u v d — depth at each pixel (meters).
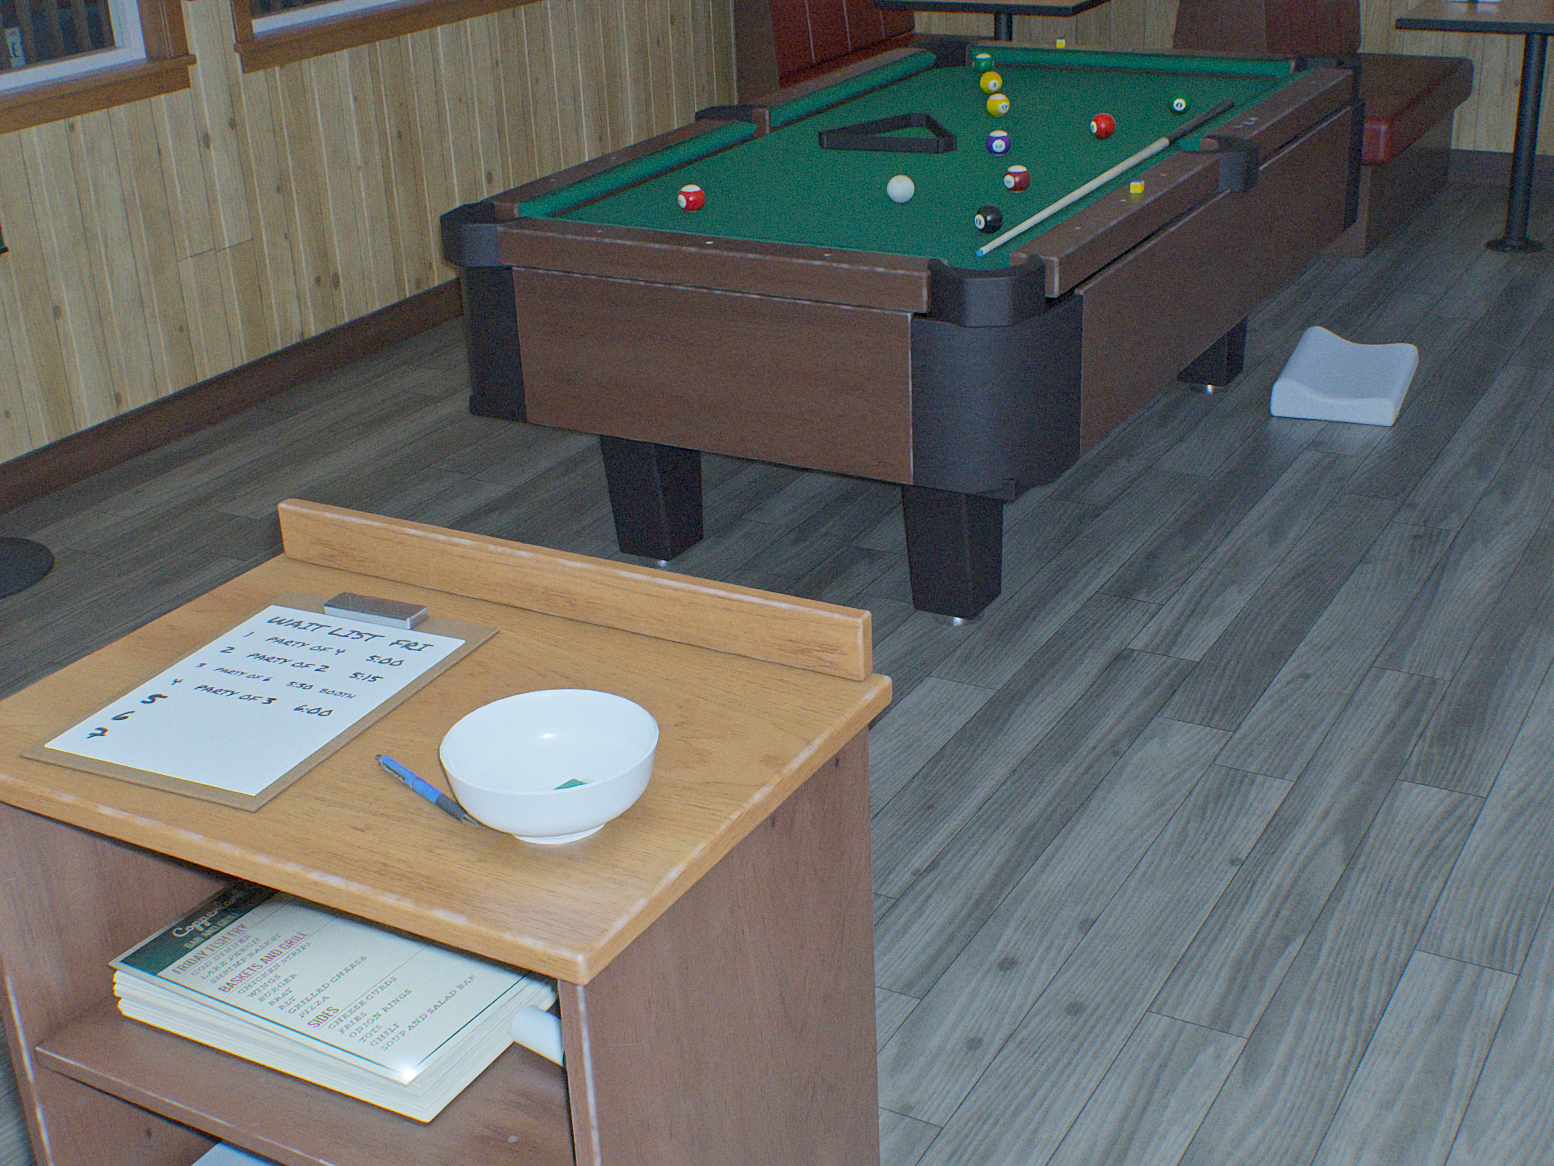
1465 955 2.980
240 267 5.467
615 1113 1.346
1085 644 3.989
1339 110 4.971
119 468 5.164
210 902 1.768
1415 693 3.741
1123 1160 2.602
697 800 1.418
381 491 4.933
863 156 4.582
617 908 1.296
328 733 1.523
